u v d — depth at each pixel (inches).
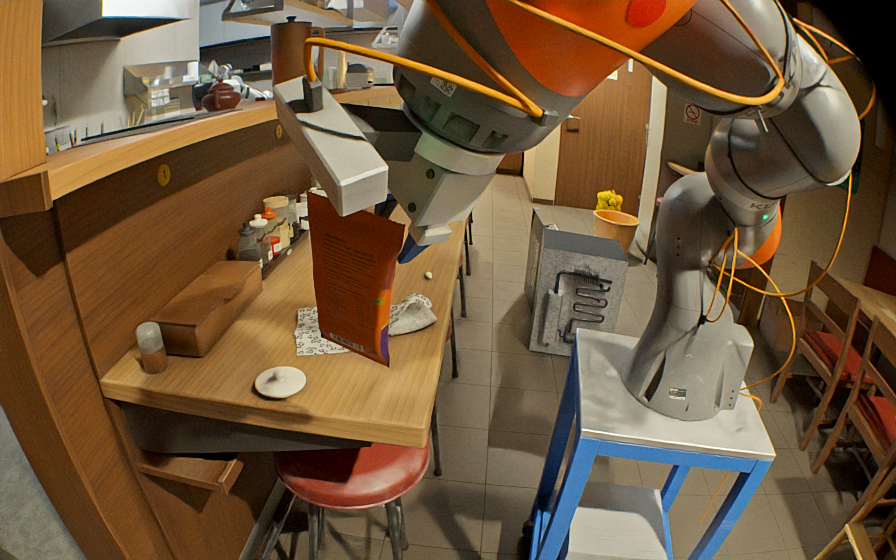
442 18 7.15
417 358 30.73
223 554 47.38
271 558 55.65
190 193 36.19
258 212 49.58
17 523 53.83
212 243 41.16
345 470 37.48
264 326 34.04
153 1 101.76
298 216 51.16
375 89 71.52
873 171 75.75
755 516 57.14
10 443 68.15
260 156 47.67
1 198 16.30
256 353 31.04
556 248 85.42
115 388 28.25
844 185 81.70
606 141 177.61
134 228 29.86
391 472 37.79
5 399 23.82
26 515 55.51
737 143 18.49
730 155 19.21
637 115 168.50
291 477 37.65
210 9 205.60
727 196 21.71
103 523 28.26
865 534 36.59
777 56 7.99
